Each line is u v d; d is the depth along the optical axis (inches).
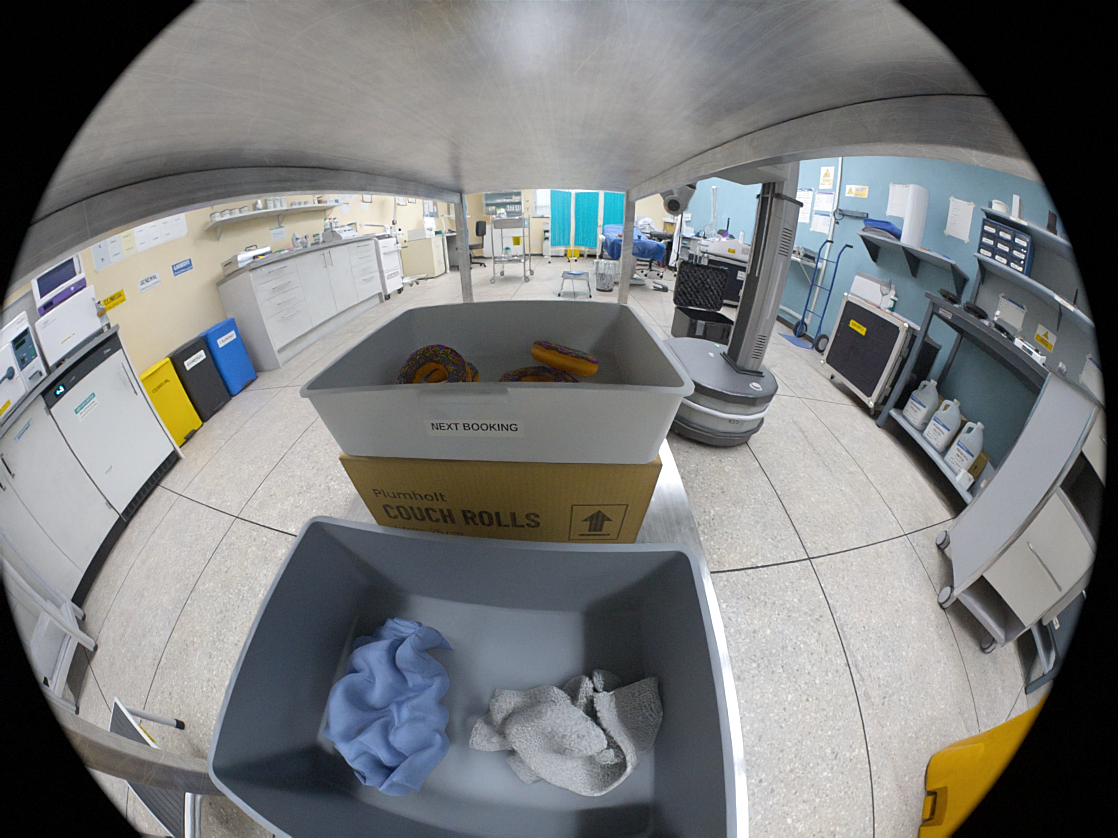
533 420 10.74
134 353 27.44
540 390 9.50
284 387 60.07
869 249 48.88
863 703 11.32
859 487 32.57
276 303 64.23
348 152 10.59
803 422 46.47
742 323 36.06
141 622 11.54
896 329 36.09
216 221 38.77
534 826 6.41
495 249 255.27
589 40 3.91
